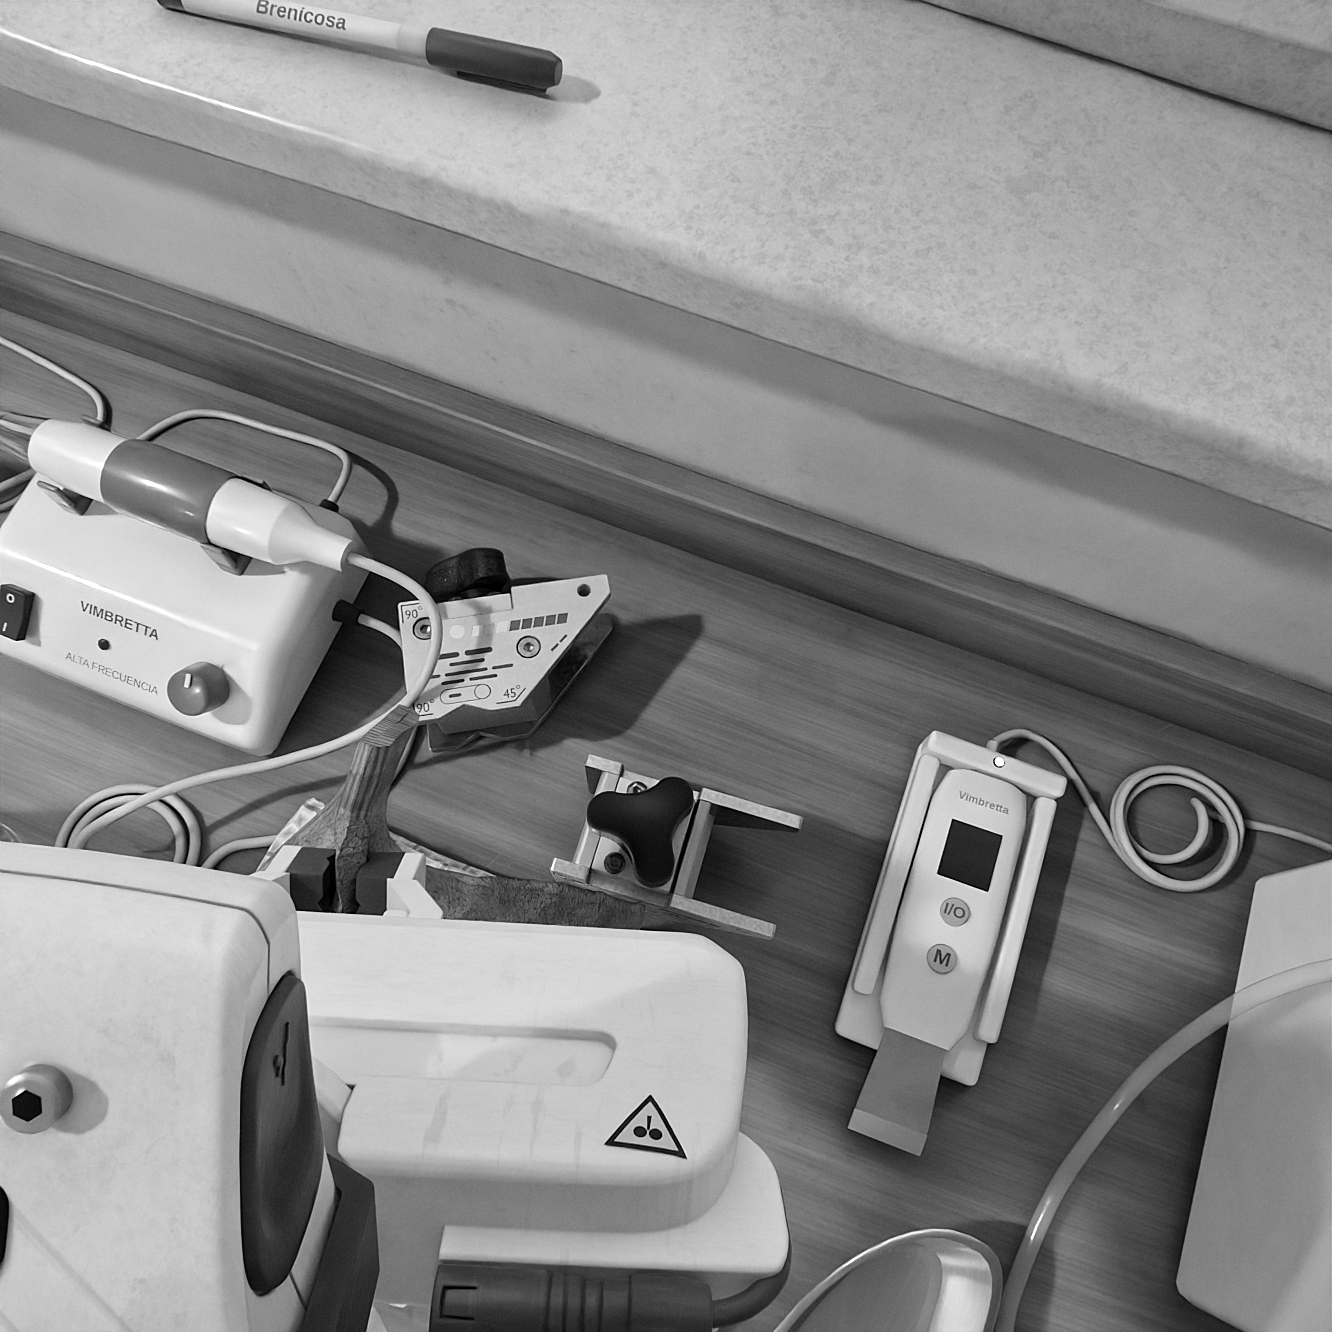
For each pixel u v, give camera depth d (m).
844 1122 0.461
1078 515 0.431
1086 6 0.354
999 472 0.423
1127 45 0.361
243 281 0.501
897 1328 0.433
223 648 0.465
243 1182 0.103
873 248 0.337
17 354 0.575
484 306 0.448
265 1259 0.105
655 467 0.500
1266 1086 0.423
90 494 0.454
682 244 0.334
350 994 0.201
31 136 0.451
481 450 0.529
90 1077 0.097
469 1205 0.166
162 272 0.521
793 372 0.412
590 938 0.227
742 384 0.431
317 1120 0.124
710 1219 0.174
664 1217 0.170
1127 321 0.331
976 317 0.329
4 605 0.473
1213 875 0.491
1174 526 0.414
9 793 0.493
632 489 0.508
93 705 0.510
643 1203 0.168
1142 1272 0.445
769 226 0.338
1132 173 0.353
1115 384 0.323
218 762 0.503
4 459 0.553
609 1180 0.166
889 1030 0.456
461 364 0.498
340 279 0.469
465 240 0.411
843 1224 0.447
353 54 0.356
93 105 0.368
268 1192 0.111
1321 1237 0.361
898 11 0.374
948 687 0.532
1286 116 0.363
